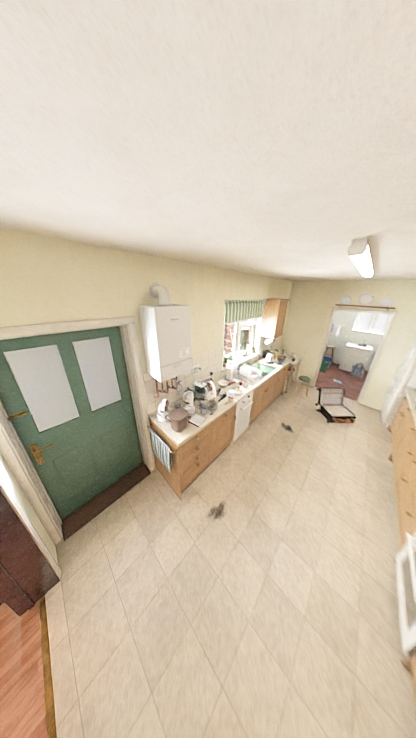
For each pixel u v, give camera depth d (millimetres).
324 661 1121
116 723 945
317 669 1097
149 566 1484
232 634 1201
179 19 194
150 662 1102
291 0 179
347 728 950
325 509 1916
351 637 1203
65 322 1219
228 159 396
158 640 1172
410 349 2984
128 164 422
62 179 489
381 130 316
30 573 1215
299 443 2752
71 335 1416
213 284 2217
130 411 2005
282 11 186
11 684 1030
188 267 1871
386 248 1088
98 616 1251
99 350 1612
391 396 3128
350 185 477
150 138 348
